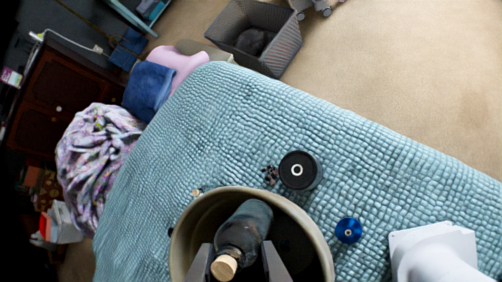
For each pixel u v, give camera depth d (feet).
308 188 1.257
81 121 2.291
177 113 2.164
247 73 2.041
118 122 2.456
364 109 3.572
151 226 1.798
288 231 1.333
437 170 1.148
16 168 4.675
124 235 1.882
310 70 4.237
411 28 3.730
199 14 6.544
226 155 1.762
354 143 1.426
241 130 1.791
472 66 3.024
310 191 1.415
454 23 3.399
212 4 6.478
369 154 1.363
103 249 1.937
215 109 1.975
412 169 1.219
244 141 1.744
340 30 4.317
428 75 3.318
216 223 1.101
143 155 2.150
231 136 1.808
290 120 1.666
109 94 5.452
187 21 6.676
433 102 3.142
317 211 1.347
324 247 0.706
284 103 1.731
